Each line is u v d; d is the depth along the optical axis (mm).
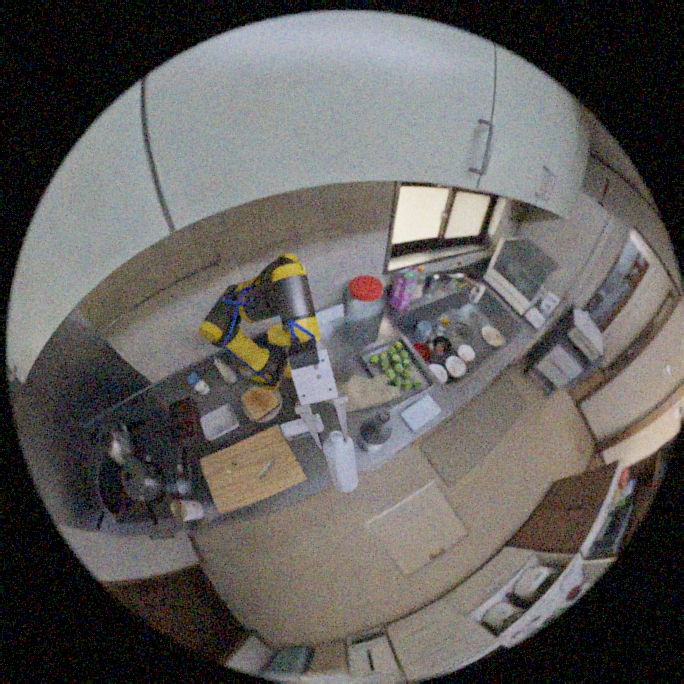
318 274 796
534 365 1625
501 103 130
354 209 640
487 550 913
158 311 531
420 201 844
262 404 741
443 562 923
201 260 514
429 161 246
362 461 679
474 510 1148
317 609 701
